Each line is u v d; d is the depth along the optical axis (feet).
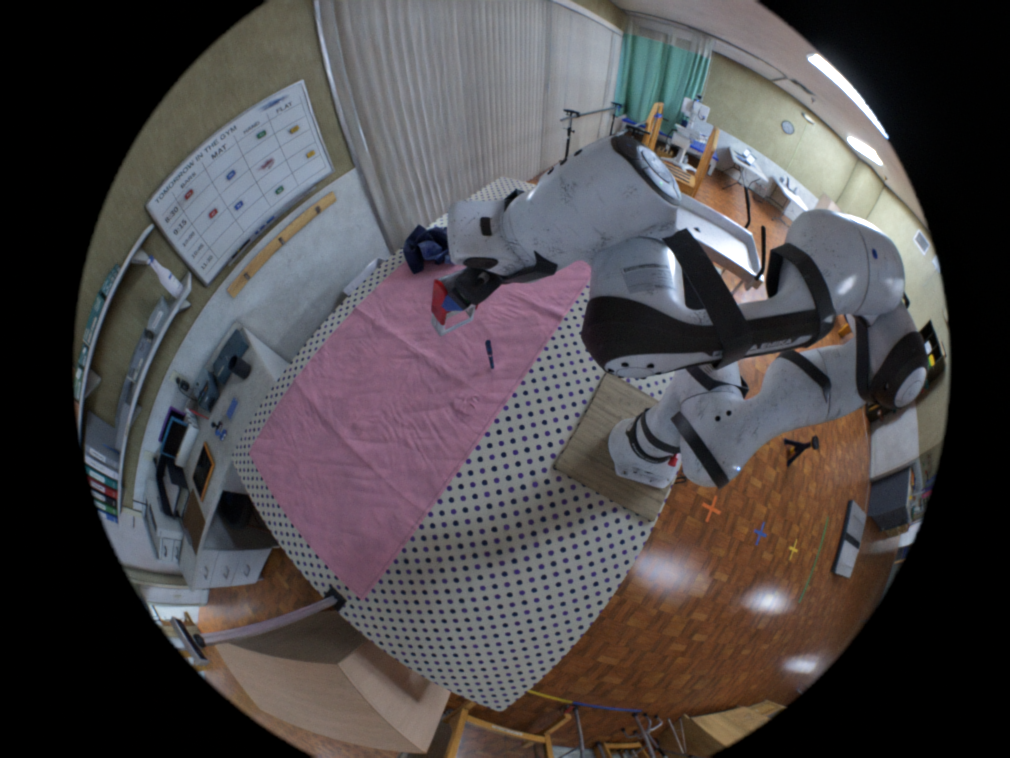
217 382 2.662
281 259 3.411
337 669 0.927
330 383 2.432
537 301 2.822
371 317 2.771
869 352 0.355
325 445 2.143
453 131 4.799
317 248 4.013
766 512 3.737
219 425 2.300
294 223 3.241
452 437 2.211
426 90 3.355
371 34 1.499
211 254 2.050
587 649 2.919
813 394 0.630
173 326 1.765
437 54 2.758
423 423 2.264
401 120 3.535
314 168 2.946
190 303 1.996
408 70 2.729
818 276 0.354
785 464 4.173
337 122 2.680
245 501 2.719
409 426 2.250
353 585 1.563
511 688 1.127
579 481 2.007
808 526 3.202
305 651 1.094
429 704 1.246
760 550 3.332
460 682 1.150
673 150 13.181
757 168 8.915
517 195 0.760
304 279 4.096
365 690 0.890
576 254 0.733
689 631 2.761
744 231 4.194
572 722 1.785
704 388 1.061
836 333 6.104
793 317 0.418
